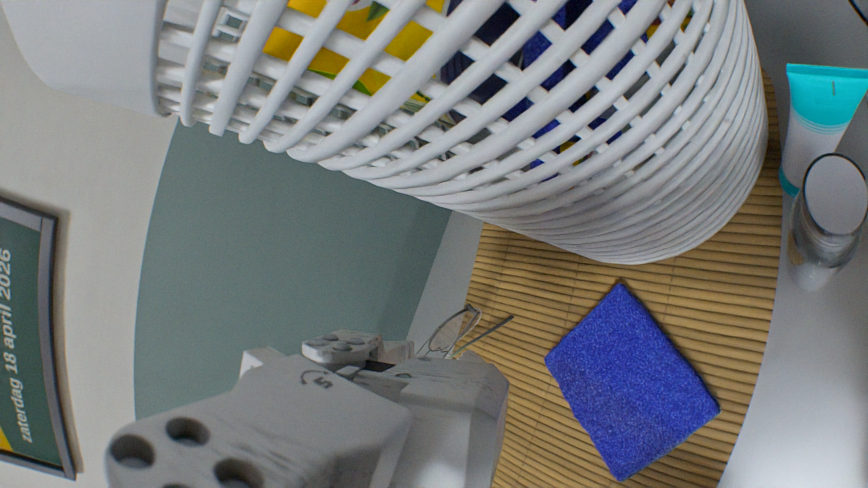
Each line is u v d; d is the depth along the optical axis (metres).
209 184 0.438
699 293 0.171
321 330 0.587
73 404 0.339
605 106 0.081
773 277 0.138
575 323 0.229
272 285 0.523
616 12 0.064
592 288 0.226
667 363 0.167
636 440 0.166
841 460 0.075
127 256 0.385
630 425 0.172
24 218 0.255
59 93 0.268
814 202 0.068
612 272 0.217
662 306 0.186
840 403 0.088
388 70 0.069
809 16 0.119
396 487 0.085
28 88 0.230
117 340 0.389
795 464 0.096
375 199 0.588
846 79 0.057
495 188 0.117
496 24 0.124
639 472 0.164
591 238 0.164
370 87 0.133
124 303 0.391
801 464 0.093
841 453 0.076
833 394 0.093
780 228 0.139
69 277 0.330
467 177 0.112
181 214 0.423
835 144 0.081
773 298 0.135
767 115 0.147
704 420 0.141
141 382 0.419
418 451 0.085
